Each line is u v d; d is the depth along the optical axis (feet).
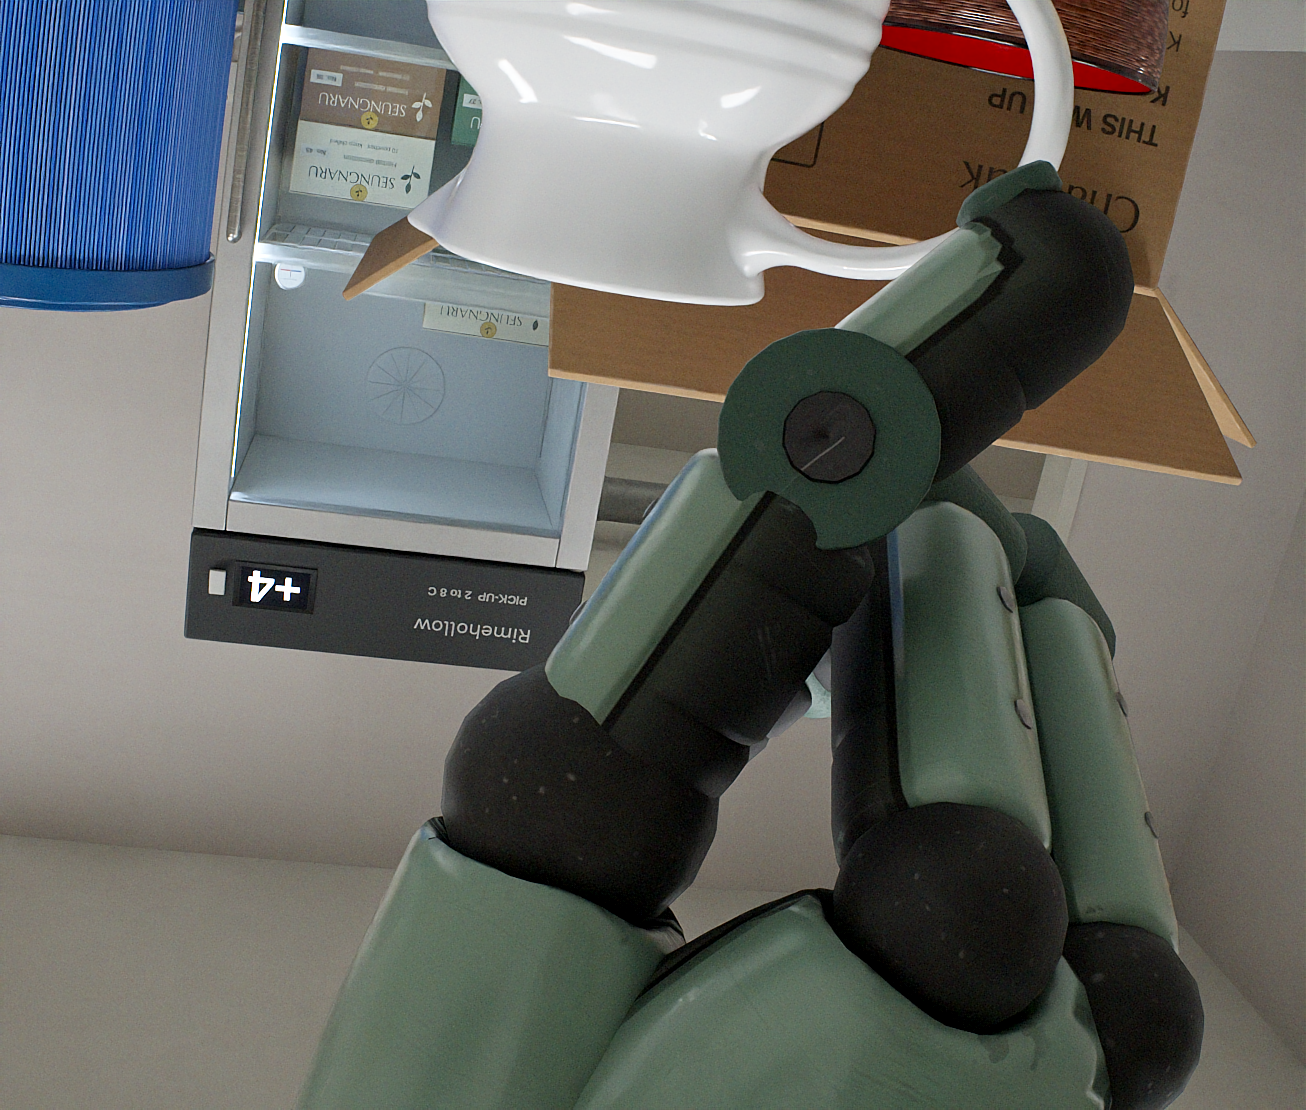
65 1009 7.445
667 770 0.272
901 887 0.249
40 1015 7.345
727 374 1.461
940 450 0.278
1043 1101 0.245
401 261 1.668
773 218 0.928
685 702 0.271
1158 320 1.761
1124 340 1.705
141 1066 7.150
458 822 0.277
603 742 0.270
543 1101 0.249
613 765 0.268
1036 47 0.822
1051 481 9.703
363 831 9.446
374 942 0.275
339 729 9.153
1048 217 0.273
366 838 9.469
